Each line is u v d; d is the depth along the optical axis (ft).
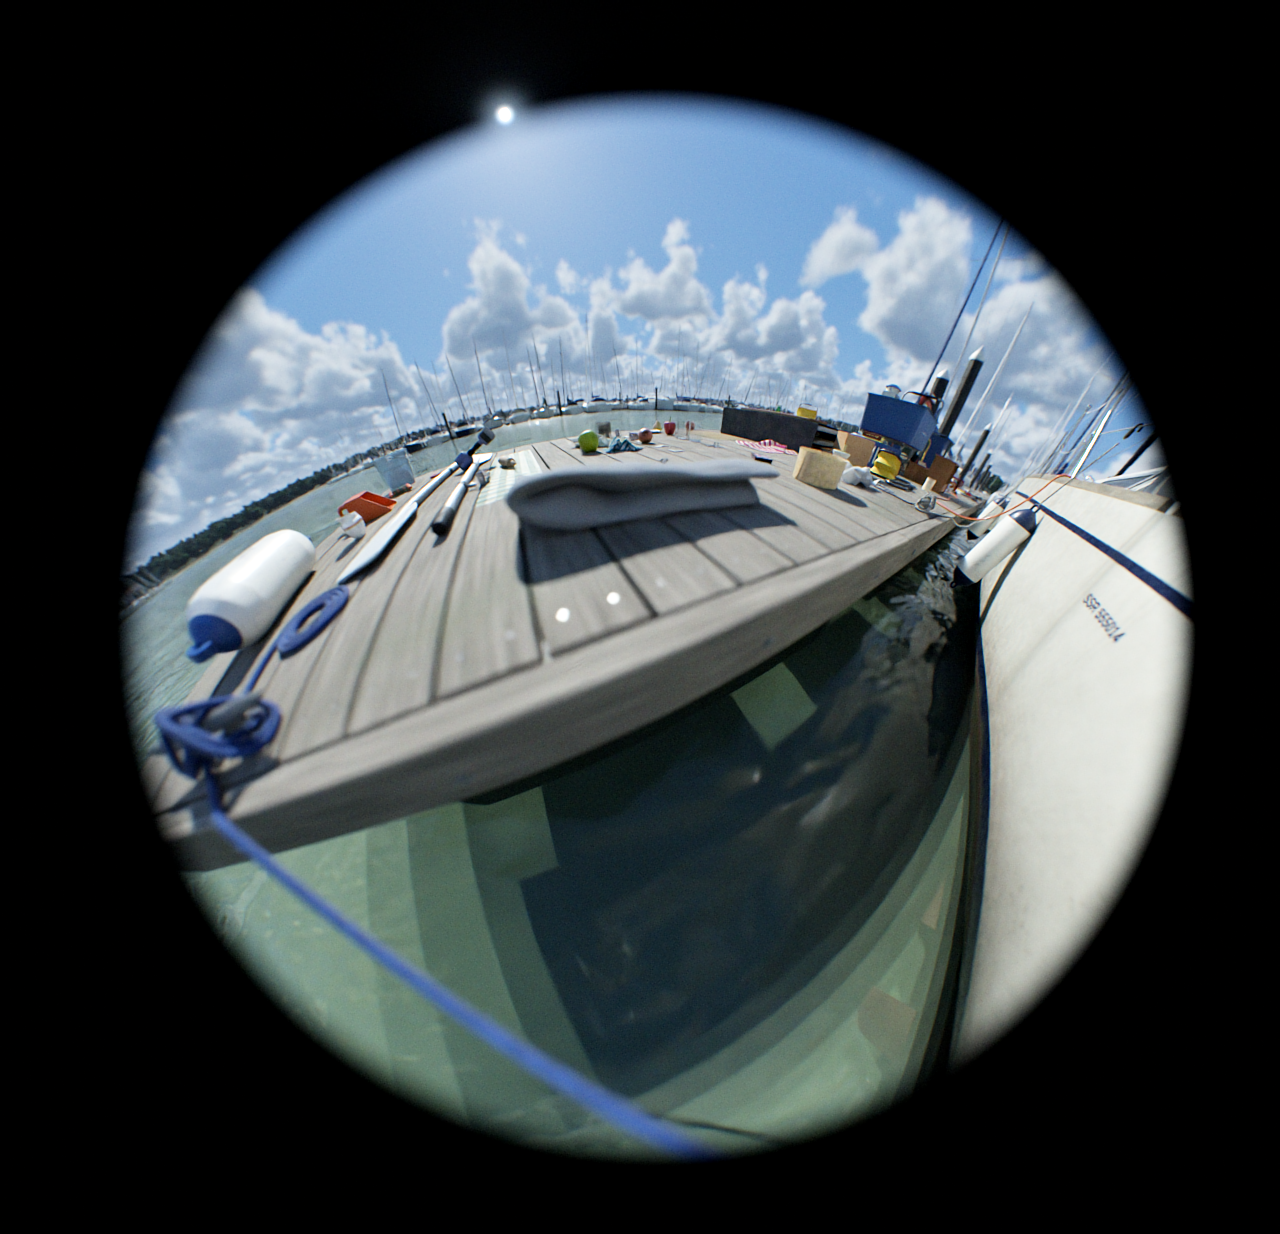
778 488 2.004
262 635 0.684
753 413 4.483
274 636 0.718
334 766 0.403
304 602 0.935
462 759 0.600
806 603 1.067
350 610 0.869
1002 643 1.670
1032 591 1.320
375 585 1.012
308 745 0.418
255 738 0.334
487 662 0.703
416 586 0.986
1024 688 1.086
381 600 0.917
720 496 1.452
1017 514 1.662
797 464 2.300
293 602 0.946
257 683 0.508
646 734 2.925
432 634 0.775
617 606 0.876
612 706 0.807
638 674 0.733
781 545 1.223
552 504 1.111
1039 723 0.797
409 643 0.741
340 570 1.183
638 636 0.783
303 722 0.461
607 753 2.773
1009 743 1.050
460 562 1.114
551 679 0.671
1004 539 1.903
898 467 3.619
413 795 0.609
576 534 1.254
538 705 0.618
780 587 0.969
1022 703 1.054
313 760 0.394
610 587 0.947
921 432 4.660
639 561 1.070
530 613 0.857
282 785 0.312
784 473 2.523
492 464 3.126
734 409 4.837
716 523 1.362
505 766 0.767
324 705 0.521
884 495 2.593
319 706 0.514
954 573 2.818
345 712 0.521
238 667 0.539
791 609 1.011
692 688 1.068
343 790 0.402
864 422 5.553
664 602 0.892
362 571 1.136
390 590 0.971
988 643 2.057
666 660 0.756
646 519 1.374
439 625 0.811
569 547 1.160
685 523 1.346
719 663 1.011
